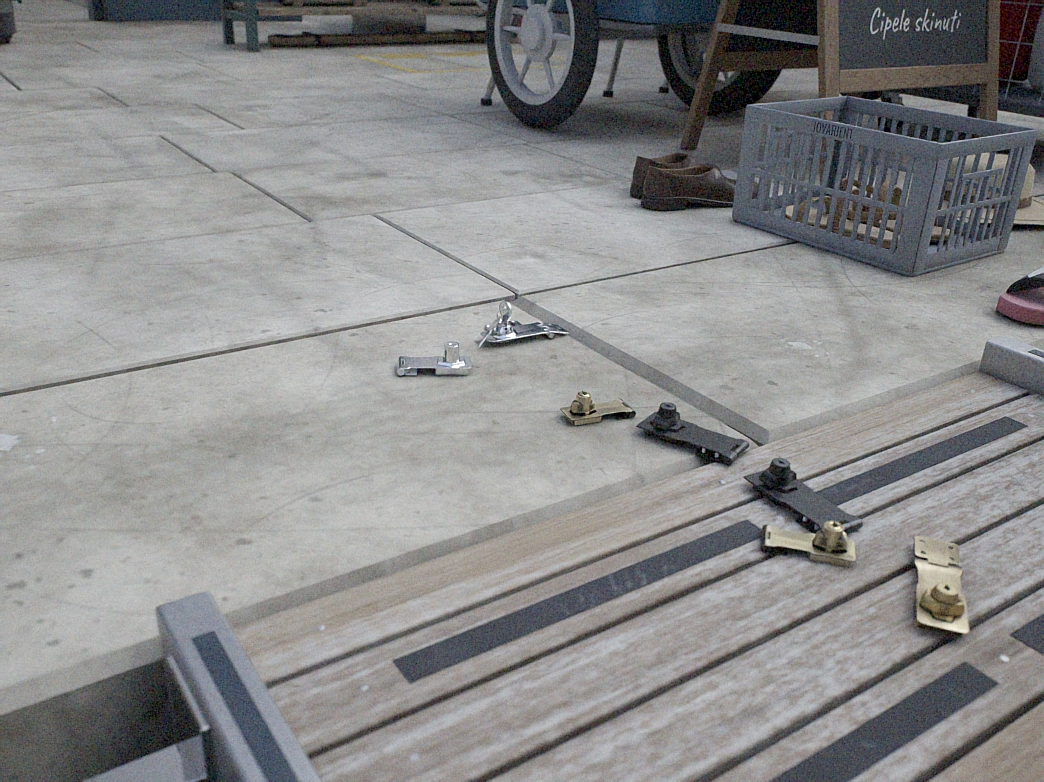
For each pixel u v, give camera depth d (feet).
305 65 12.207
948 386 3.898
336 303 4.478
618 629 2.439
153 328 4.116
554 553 2.731
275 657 2.298
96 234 5.315
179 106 9.119
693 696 2.232
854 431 3.500
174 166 6.864
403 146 7.832
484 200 6.331
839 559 2.723
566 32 8.609
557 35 8.240
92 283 4.594
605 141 8.375
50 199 5.936
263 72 11.472
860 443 3.416
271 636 2.365
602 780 1.999
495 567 2.660
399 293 4.636
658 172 6.166
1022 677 2.337
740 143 8.539
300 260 5.036
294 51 13.523
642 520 2.905
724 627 2.462
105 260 4.911
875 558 2.769
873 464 3.280
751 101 9.730
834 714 2.199
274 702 1.988
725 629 2.455
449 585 2.578
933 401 3.762
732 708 2.202
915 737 2.141
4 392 3.541
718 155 8.012
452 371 3.795
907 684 2.298
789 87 12.115
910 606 2.573
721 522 2.913
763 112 5.712
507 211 6.101
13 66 11.108
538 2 8.897
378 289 4.676
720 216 6.196
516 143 8.132
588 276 4.986
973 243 5.436
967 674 2.335
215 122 8.456
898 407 3.699
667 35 10.099
